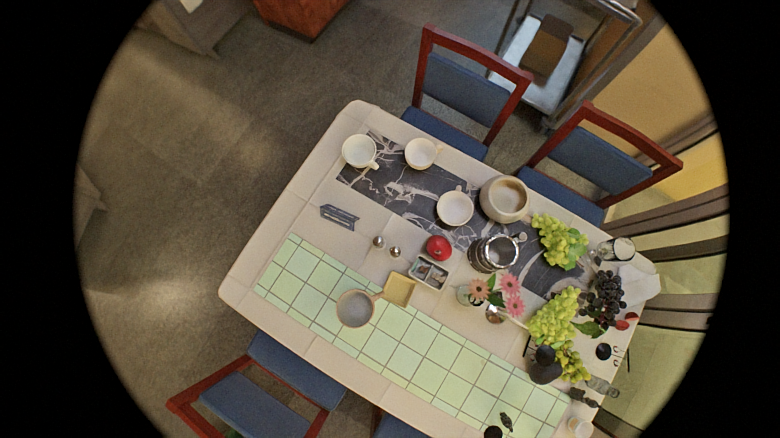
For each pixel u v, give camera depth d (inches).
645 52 38.63
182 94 74.19
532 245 34.98
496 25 78.85
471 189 36.61
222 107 72.93
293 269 34.34
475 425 30.31
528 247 34.93
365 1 80.98
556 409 30.53
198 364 58.51
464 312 33.33
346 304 32.73
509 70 35.32
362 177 37.00
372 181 36.88
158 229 65.47
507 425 28.50
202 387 31.14
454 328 32.93
